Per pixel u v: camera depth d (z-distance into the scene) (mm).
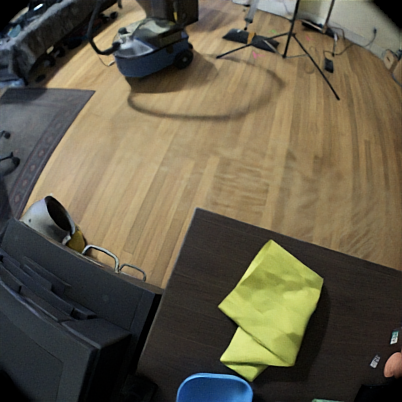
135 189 1212
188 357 297
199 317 321
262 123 1378
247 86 1507
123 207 1175
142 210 1170
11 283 235
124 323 367
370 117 1463
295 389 268
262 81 1535
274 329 275
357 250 1084
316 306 322
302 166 1268
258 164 1268
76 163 1277
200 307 327
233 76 1548
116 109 1429
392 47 1714
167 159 1278
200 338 309
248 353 272
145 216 1159
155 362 293
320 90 1534
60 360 190
